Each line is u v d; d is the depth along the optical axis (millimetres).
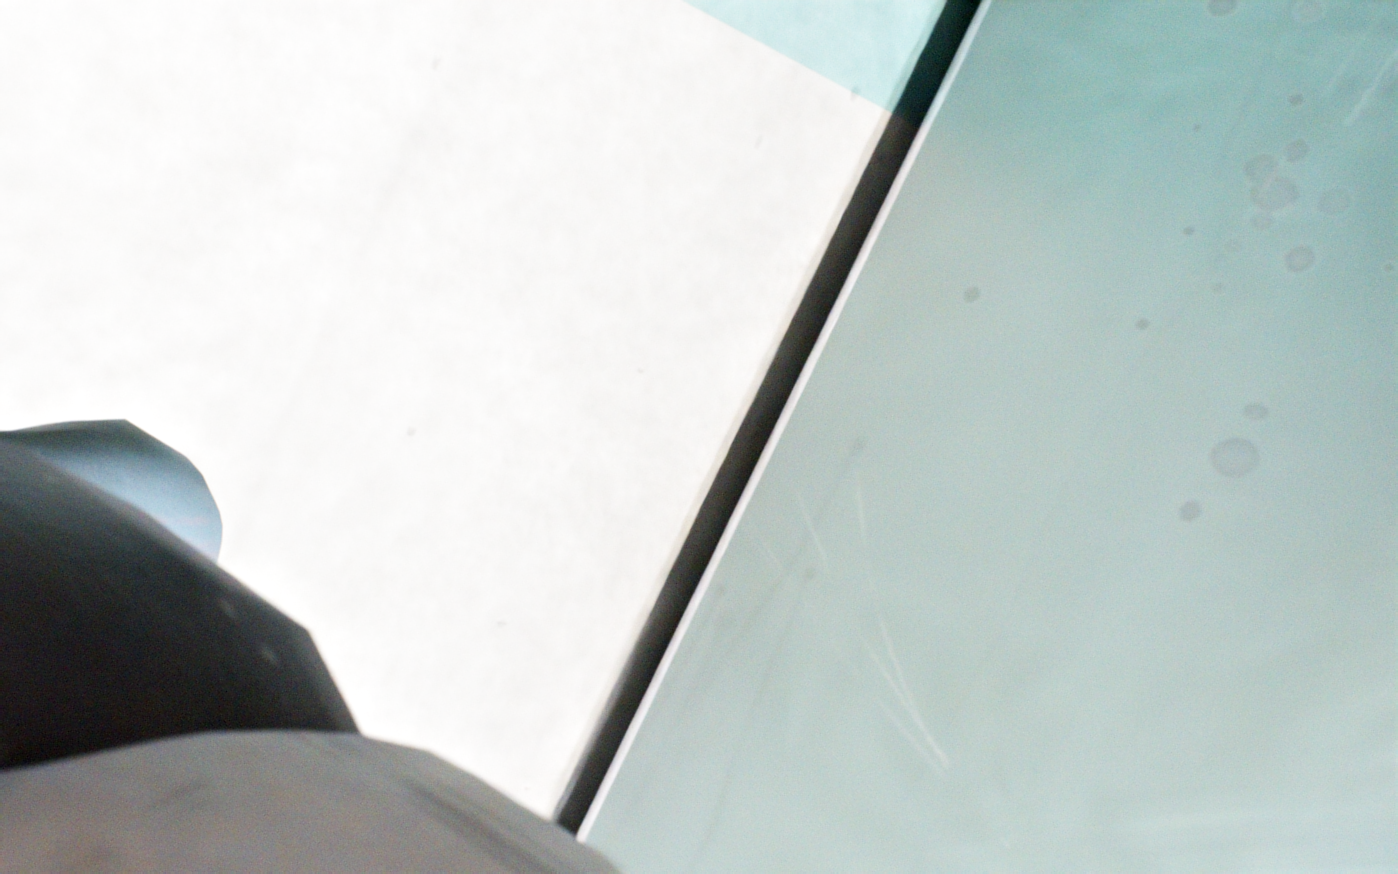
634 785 374
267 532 314
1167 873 329
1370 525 326
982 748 347
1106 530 345
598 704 382
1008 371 358
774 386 386
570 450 354
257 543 313
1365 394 331
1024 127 367
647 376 361
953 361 363
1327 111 343
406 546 335
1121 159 357
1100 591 343
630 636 381
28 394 277
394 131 305
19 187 266
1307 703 325
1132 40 361
